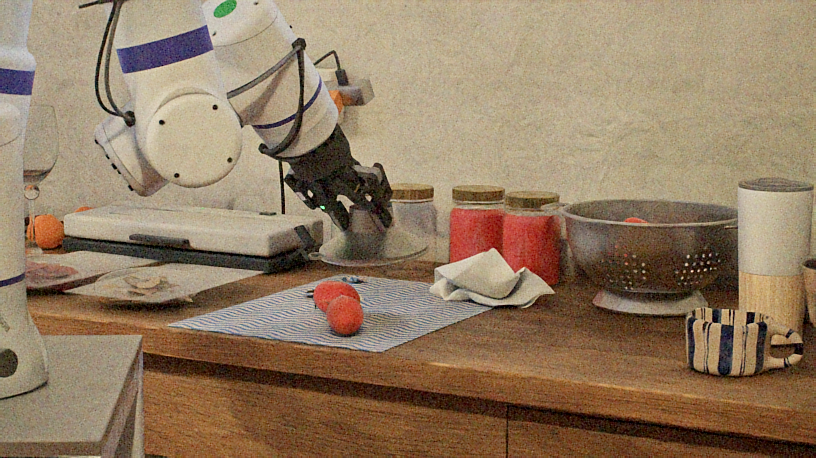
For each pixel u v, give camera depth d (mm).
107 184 2918
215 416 2172
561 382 1903
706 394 1838
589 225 2217
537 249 2411
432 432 2028
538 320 2210
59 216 2975
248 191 2787
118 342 1997
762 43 2364
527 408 1971
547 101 2523
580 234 2236
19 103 1909
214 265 2554
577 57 2493
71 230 2675
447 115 2602
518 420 1974
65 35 2922
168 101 1797
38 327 2242
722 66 2395
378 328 2148
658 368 1954
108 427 1658
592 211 2374
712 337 1910
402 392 2041
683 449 1884
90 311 2245
